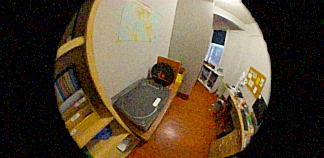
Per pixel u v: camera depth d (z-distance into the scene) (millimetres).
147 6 404
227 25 1130
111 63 405
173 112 1282
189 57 1215
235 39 1030
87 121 99
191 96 1780
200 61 1145
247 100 556
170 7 708
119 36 370
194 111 1334
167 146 669
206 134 809
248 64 695
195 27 913
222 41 1633
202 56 1089
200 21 812
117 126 356
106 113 196
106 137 218
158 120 471
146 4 379
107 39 298
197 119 1144
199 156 426
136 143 590
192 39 1044
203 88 2218
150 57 863
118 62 462
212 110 1348
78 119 68
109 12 190
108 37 297
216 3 556
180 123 1067
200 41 992
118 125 367
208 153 421
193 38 1027
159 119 481
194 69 1263
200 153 478
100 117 164
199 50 1071
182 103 1526
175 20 1000
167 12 721
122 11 263
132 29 438
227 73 1582
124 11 275
